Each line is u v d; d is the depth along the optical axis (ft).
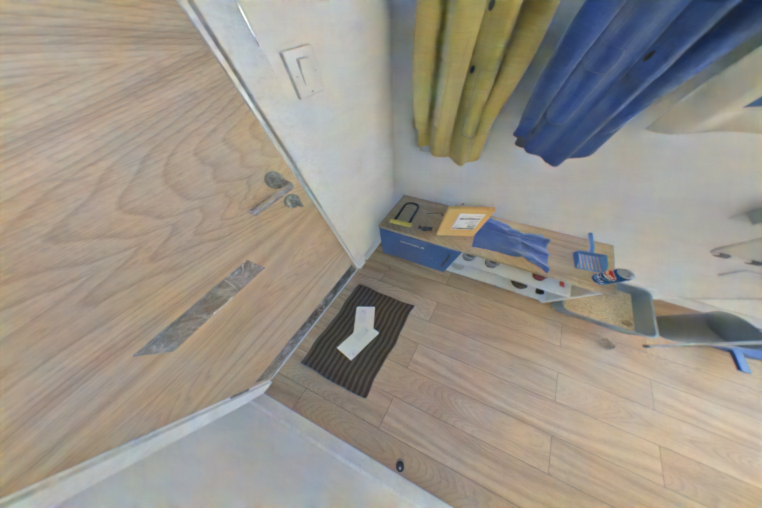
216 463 1.907
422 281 4.329
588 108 1.627
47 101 0.655
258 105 1.156
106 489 1.428
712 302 3.532
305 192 1.896
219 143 1.118
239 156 1.241
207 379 1.981
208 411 2.187
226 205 1.317
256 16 0.995
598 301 3.843
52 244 0.800
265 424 2.642
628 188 2.325
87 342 1.042
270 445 2.352
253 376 2.765
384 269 4.527
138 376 1.364
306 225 2.153
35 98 0.637
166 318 1.337
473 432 2.895
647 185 2.221
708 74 1.423
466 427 2.929
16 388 0.904
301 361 3.454
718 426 2.872
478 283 4.271
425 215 3.594
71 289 0.903
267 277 2.016
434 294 4.148
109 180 0.846
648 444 2.781
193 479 1.703
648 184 2.209
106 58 0.707
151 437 1.680
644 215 2.549
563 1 1.376
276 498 1.820
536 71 1.735
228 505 1.625
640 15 1.110
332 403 3.129
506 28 1.375
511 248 3.103
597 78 1.397
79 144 0.744
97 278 0.958
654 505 2.467
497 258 3.024
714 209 2.188
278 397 3.190
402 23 1.777
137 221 0.983
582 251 2.954
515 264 2.955
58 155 0.718
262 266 1.863
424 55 1.683
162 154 0.945
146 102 0.830
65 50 0.641
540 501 2.506
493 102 1.858
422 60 1.717
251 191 1.421
